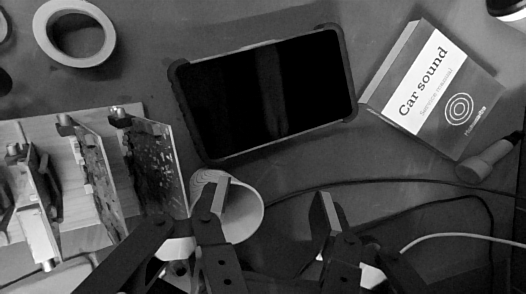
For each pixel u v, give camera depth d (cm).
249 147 41.3
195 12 38.9
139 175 36.7
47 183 37.3
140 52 38.1
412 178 55.7
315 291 12.1
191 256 14.6
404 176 55.1
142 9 37.1
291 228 50.6
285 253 51.3
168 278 45.4
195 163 43.3
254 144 41.5
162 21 38.0
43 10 32.3
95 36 36.3
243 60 38.7
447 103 50.7
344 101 44.1
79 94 37.2
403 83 47.3
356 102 44.3
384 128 51.4
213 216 14.8
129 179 38.8
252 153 45.5
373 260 14.8
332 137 48.9
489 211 63.2
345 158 50.5
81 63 34.3
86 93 37.4
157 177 29.8
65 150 37.0
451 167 57.9
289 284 12.3
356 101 44.3
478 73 51.2
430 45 47.2
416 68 47.4
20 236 37.8
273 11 41.7
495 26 53.2
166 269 26.8
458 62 49.5
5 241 37.0
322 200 17.8
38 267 40.3
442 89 49.8
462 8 50.5
